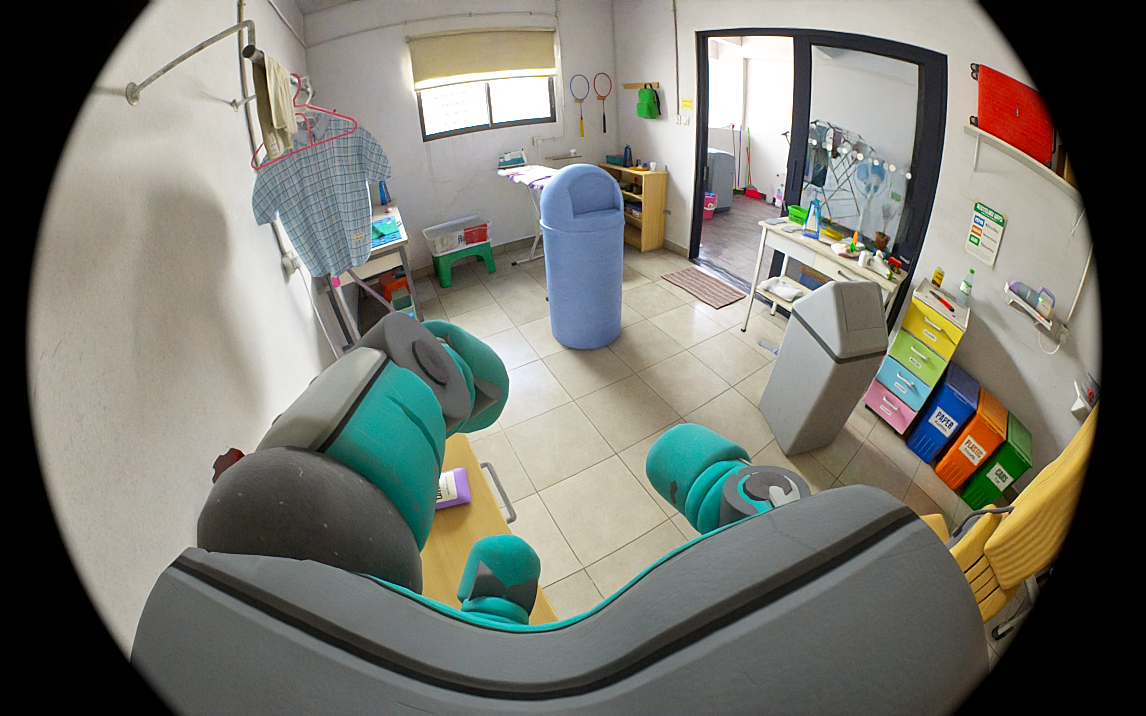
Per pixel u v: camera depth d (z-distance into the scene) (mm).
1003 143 409
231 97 589
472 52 2241
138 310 270
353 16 1583
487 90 2565
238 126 683
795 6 1136
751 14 1439
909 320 1171
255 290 814
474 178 2966
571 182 1656
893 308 1545
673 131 2687
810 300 1204
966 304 1020
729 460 87
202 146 471
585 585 1097
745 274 2930
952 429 993
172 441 306
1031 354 609
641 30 2344
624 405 1813
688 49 2075
